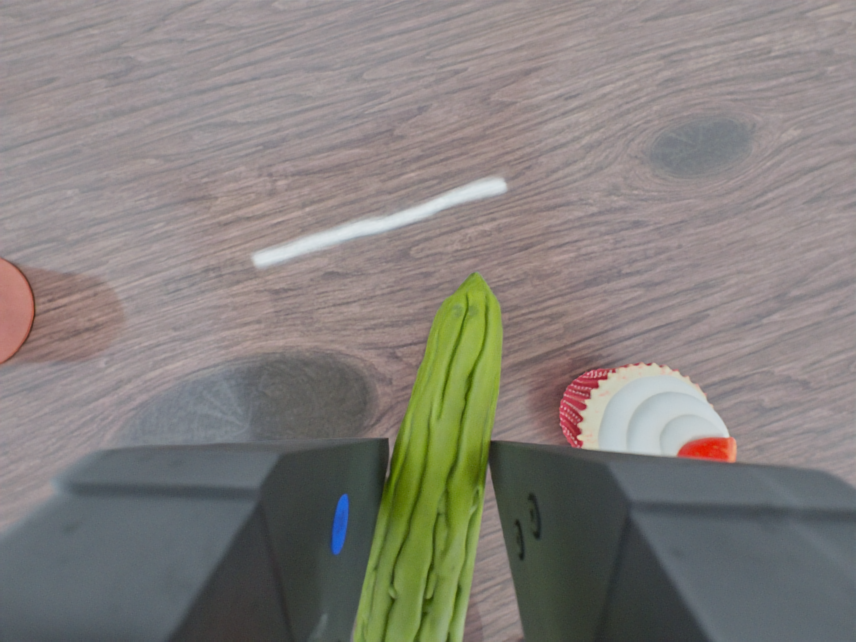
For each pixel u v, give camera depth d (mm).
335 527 58
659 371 145
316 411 180
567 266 188
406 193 190
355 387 181
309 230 187
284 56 194
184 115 190
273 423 179
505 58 197
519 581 74
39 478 175
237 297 183
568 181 192
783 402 185
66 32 193
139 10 194
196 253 185
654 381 140
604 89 196
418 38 196
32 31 192
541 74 196
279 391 180
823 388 186
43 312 181
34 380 178
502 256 188
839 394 186
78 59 192
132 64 192
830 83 199
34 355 179
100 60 192
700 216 192
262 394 180
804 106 198
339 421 180
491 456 114
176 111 190
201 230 186
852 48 201
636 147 194
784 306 189
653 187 193
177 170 188
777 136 196
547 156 193
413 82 194
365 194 189
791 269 191
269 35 195
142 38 193
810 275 191
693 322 187
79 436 177
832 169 196
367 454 85
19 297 175
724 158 195
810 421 185
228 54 194
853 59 201
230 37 194
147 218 186
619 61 198
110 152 188
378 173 190
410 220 188
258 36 195
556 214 190
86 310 181
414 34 197
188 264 184
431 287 186
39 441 176
